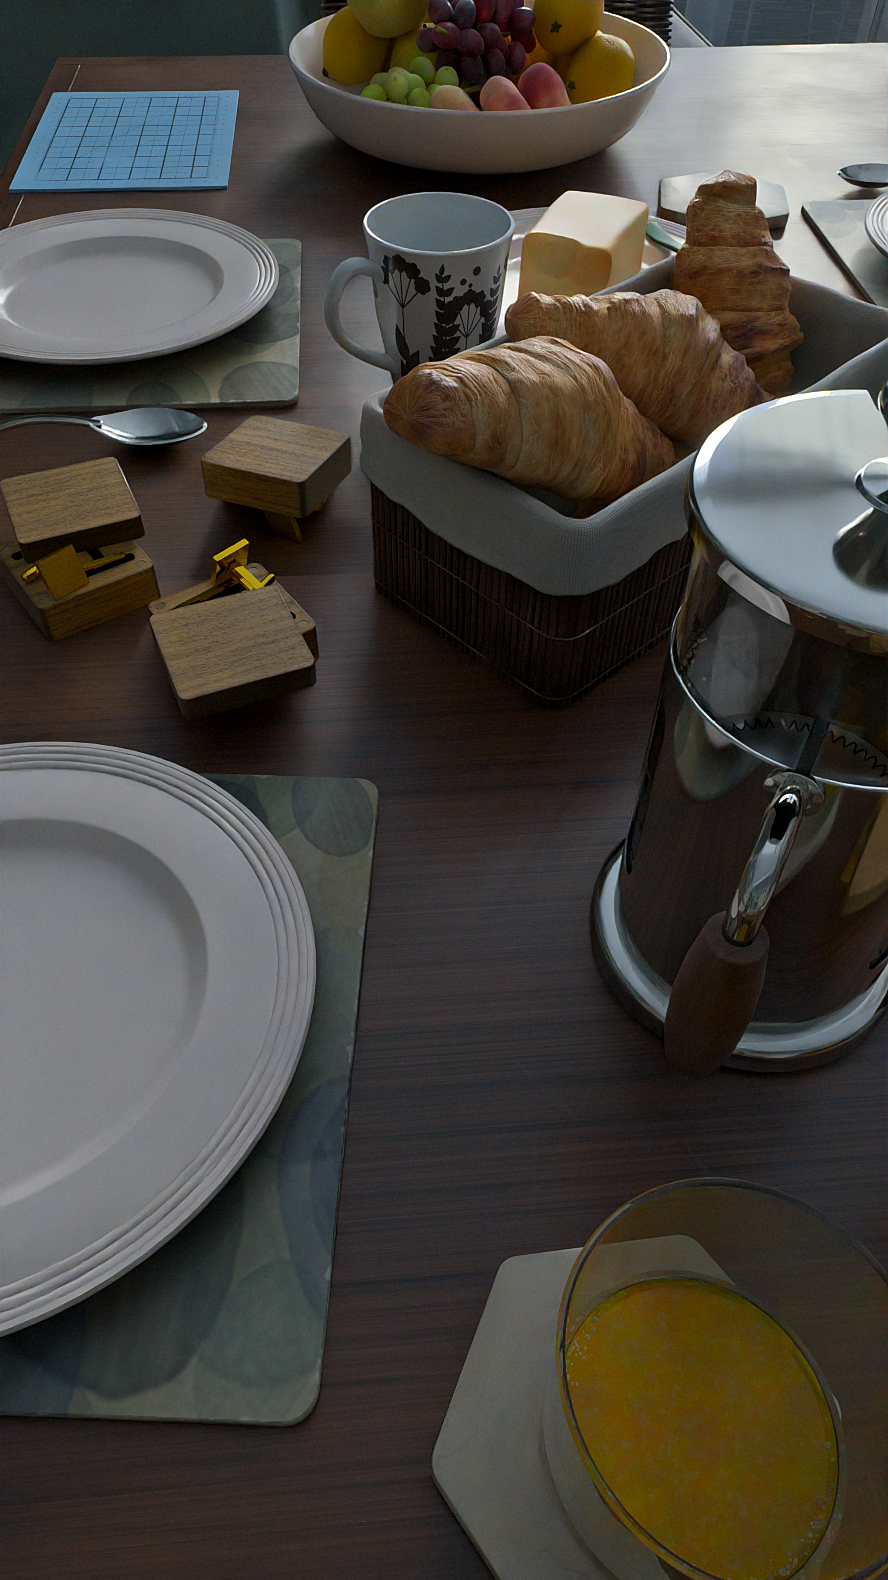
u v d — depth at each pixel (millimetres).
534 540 429
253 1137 331
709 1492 261
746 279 531
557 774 464
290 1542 284
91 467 559
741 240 531
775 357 547
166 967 385
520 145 846
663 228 801
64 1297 300
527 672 484
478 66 902
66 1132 345
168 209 863
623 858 380
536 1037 381
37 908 402
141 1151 331
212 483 557
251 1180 341
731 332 536
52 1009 374
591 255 702
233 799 421
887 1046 379
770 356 544
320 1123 354
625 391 491
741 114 1019
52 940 393
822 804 276
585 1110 363
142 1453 297
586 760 469
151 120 990
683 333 487
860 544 248
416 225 639
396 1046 378
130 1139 334
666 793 322
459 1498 281
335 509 593
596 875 428
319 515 589
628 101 858
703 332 495
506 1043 379
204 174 905
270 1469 294
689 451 526
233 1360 307
